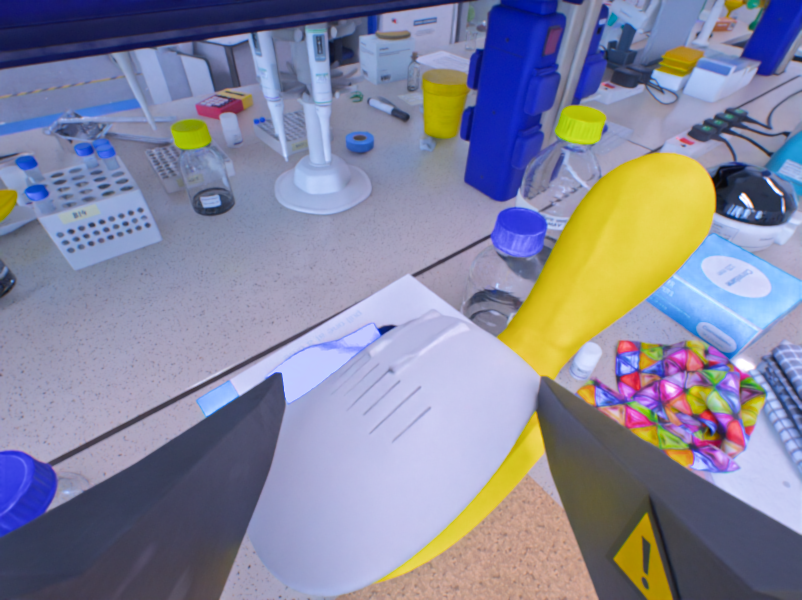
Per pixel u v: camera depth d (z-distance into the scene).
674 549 0.057
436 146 0.922
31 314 0.547
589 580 0.357
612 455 0.070
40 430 0.437
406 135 0.956
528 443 0.112
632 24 1.259
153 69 1.571
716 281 0.541
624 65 1.320
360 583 0.074
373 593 0.345
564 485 0.087
